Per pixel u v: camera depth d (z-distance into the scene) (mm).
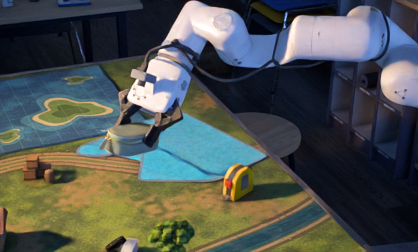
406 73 1323
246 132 1927
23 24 3309
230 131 1934
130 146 1367
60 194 1650
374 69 3620
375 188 3382
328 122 3915
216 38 1401
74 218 1564
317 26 1361
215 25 1398
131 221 1555
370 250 1468
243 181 1622
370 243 2999
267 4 3998
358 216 3174
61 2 3374
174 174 1725
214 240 1495
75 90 2159
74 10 3323
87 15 3408
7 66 4677
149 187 1678
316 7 3939
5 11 3294
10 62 4738
